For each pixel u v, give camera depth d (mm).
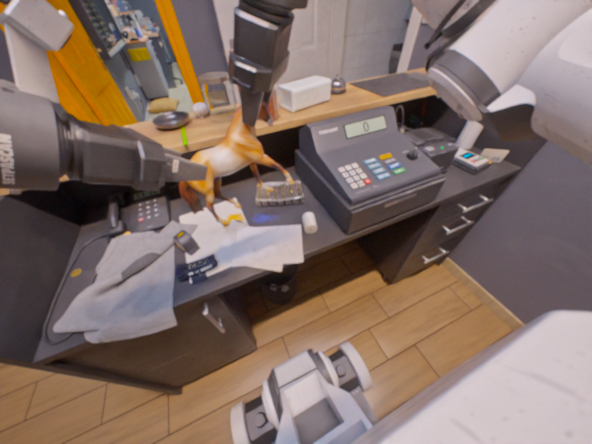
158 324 532
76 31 1779
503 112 188
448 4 189
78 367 567
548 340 64
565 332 65
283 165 966
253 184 878
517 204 951
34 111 170
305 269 1462
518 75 181
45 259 583
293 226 706
